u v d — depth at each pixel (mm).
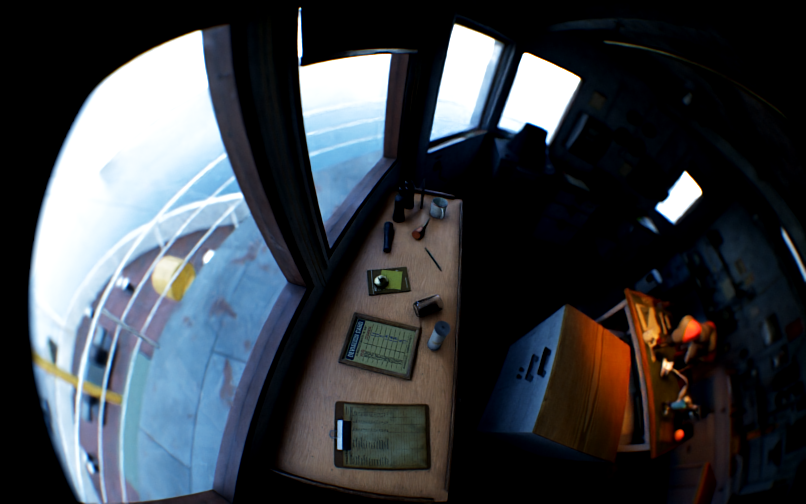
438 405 765
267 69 191
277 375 629
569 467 1480
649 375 1025
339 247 884
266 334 612
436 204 1186
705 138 618
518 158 1661
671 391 1000
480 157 2156
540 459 1499
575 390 991
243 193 375
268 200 392
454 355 854
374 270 966
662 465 1492
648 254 2684
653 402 941
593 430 902
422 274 1003
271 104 260
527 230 2542
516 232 2637
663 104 896
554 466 1478
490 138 1938
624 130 1397
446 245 1106
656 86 763
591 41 737
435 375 814
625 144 1511
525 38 934
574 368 1047
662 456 1551
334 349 790
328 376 742
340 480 587
